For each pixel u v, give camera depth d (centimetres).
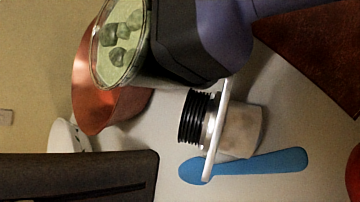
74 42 46.5
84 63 40.3
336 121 15.7
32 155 20.8
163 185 30.5
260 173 19.8
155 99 33.1
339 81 15.1
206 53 12.2
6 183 17.8
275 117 19.9
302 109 18.0
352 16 14.2
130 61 16.7
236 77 23.4
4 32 36.5
